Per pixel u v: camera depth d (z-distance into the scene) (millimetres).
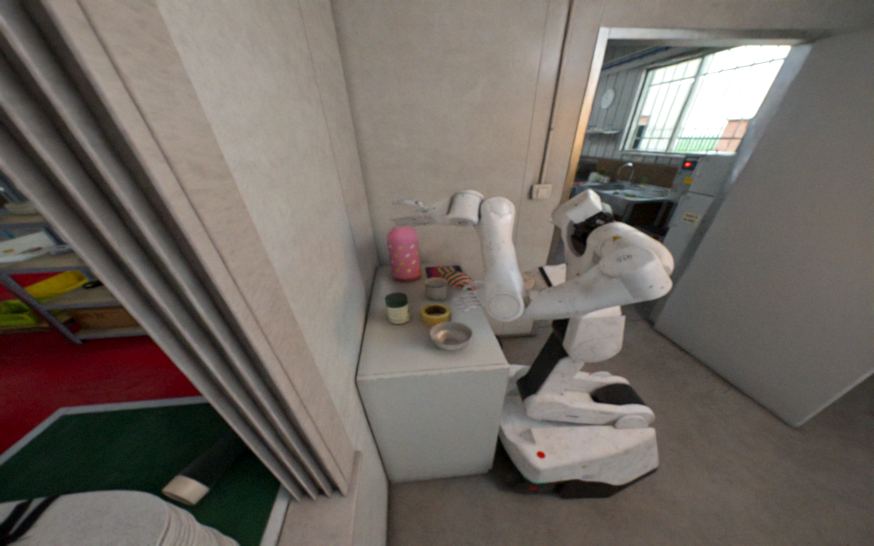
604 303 585
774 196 1437
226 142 337
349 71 1161
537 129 1354
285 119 519
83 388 1810
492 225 715
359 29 1090
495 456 1380
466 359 895
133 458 746
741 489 1234
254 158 397
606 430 1147
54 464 736
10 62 204
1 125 222
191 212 272
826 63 1218
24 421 1602
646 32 1174
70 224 261
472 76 1210
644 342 2108
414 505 1203
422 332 1023
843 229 1227
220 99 334
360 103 1228
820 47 1229
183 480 632
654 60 3515
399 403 913
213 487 680
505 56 1181
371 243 1476
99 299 2054
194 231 273
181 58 279
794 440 1424
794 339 1428
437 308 1118
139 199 257
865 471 1289
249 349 389
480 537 1103
